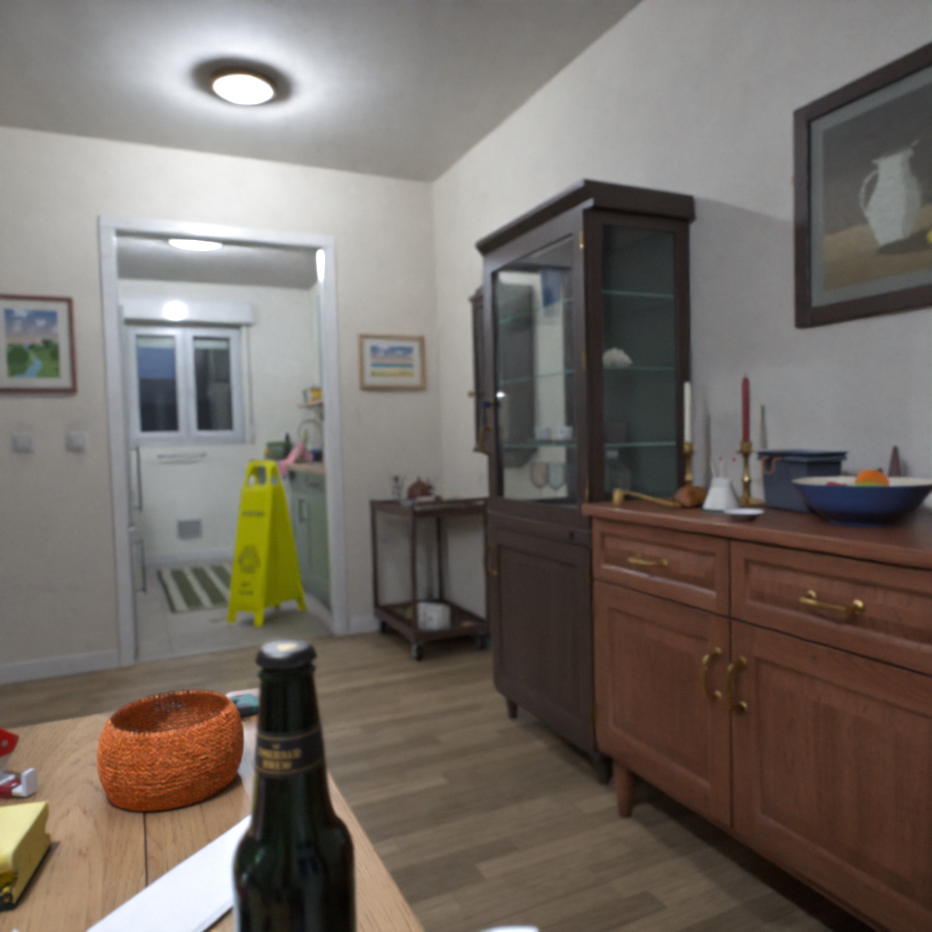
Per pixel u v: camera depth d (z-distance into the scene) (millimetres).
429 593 4155
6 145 3216
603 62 2610
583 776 2248
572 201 2121
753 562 1470
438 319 4096
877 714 1233
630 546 1832
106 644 3448
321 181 3820
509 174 3276
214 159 3590
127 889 533
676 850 1839
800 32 1855
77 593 3389
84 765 742
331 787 681
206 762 655
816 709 1342
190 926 480
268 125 3276
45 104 3012
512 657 2588
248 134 3366
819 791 1343
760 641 1455
